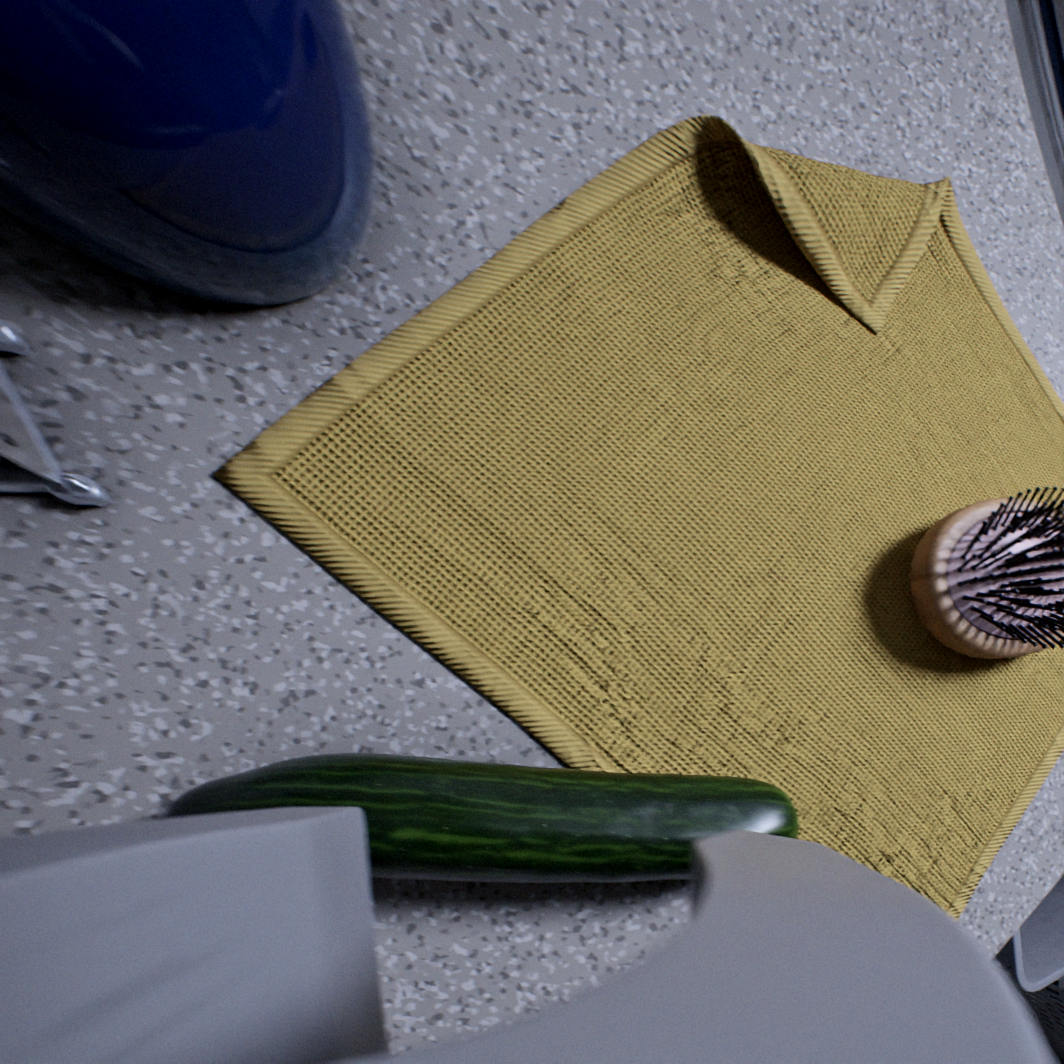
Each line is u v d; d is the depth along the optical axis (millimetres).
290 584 167
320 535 169
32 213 136
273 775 143
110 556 151
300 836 63
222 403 160
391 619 177
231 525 161
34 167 125
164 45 117
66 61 114
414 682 182
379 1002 95
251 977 57
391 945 178
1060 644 240
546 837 161
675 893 215
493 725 191
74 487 143
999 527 237
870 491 247
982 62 276
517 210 191
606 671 205
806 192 214
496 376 188
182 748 157
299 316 167
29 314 147
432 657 184
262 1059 59
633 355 207
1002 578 232
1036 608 231
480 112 187
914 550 256
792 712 232
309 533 168
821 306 239
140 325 154
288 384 166
